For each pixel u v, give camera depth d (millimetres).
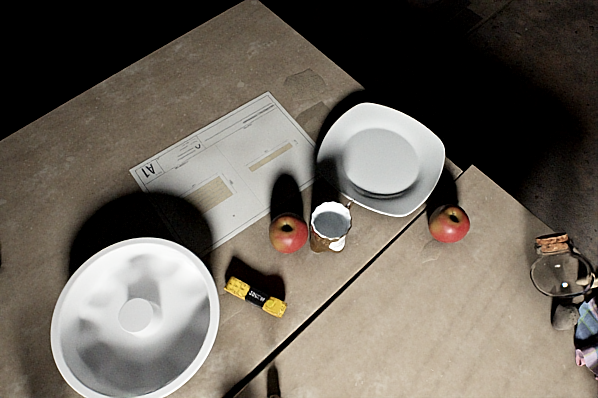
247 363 562
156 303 573
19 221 632
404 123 723
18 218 634
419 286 618
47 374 543
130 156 690
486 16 1903
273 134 720
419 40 1812
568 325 580
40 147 690
